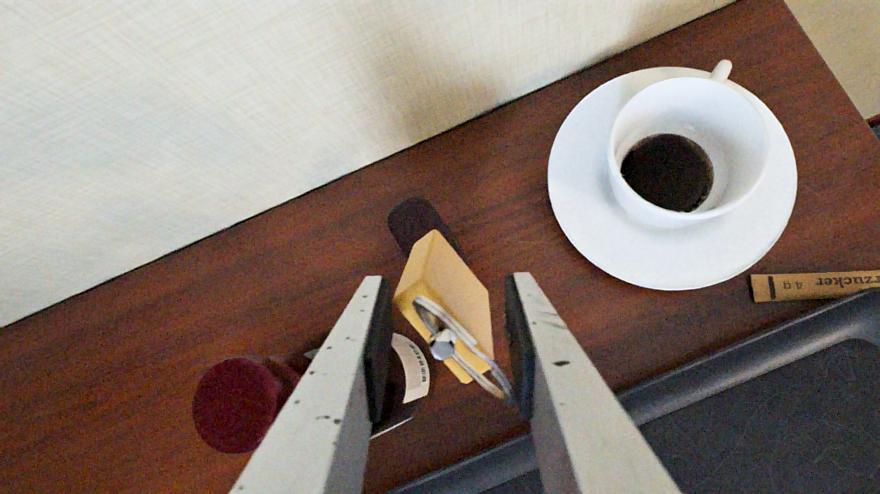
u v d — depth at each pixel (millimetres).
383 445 349
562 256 354
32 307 413
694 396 317
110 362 399
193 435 375
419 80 318
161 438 379
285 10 230
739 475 304
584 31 336
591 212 338
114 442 385
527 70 355
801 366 310
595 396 81
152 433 381
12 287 371
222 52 239
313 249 388
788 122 345
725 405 313
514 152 375
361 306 112
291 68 266
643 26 358
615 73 373
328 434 75
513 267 358
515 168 372
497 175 373
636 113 315
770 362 312
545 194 364
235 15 223
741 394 313
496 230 365
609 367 334
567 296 348
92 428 390
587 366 88
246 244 398
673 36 371
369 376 98
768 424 307
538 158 371
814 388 307
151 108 256
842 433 300
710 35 366
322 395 83
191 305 396
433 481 320
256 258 394
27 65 209
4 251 325
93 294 414
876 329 305
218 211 379
